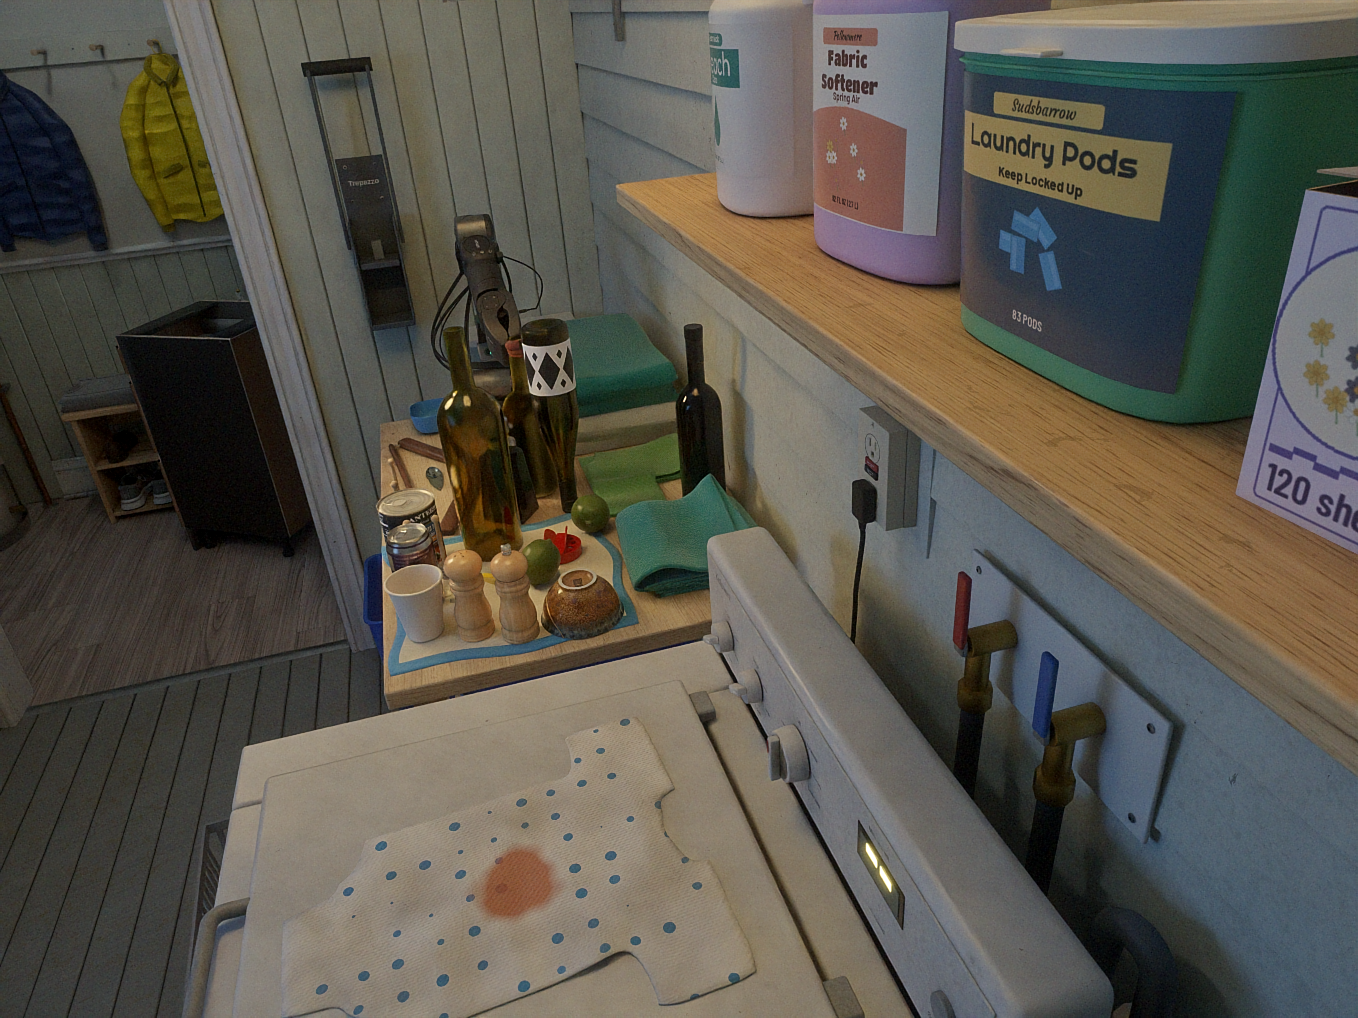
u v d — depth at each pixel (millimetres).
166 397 3165
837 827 891
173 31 2066
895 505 992
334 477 2603
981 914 692
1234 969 671
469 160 2365
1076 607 764
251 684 2758
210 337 3009
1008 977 647
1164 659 676
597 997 804
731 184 808
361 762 1077
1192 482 355
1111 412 414
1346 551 308
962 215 498
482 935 863
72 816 2342
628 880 903
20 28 3248
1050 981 643
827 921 879
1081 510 343
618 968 826
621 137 2029
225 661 2867
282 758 1125
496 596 1427
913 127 556
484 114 2328
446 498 1725
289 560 3376
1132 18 390
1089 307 409
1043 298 438
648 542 1425
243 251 2296
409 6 2186
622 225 2162
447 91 2284
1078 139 391
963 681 877
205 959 861
